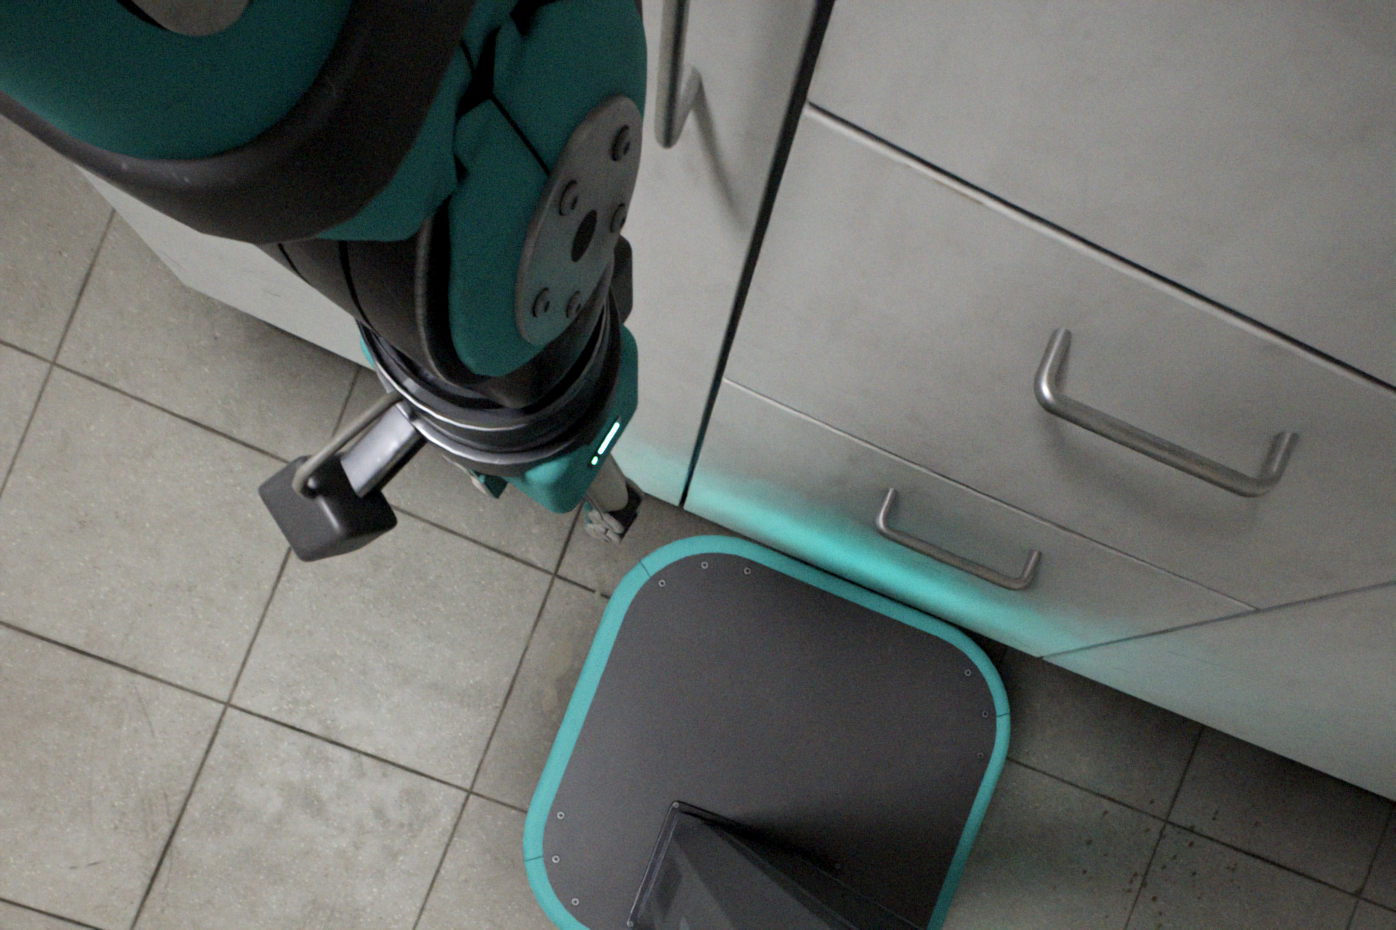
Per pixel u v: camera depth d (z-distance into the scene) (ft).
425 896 3.068
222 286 2.492
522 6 0.319
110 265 2.899
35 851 2.912
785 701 2.341
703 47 1.061
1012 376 1.458
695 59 1.082
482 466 0.698
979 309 1.326
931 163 1.100
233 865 2.987
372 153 0.277
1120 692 3.381
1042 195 1.084
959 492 1.944
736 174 1.243
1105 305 1.225
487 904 3.096
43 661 2.901
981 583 2.457
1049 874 3.363
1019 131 1.010
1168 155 0.971
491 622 3.073
